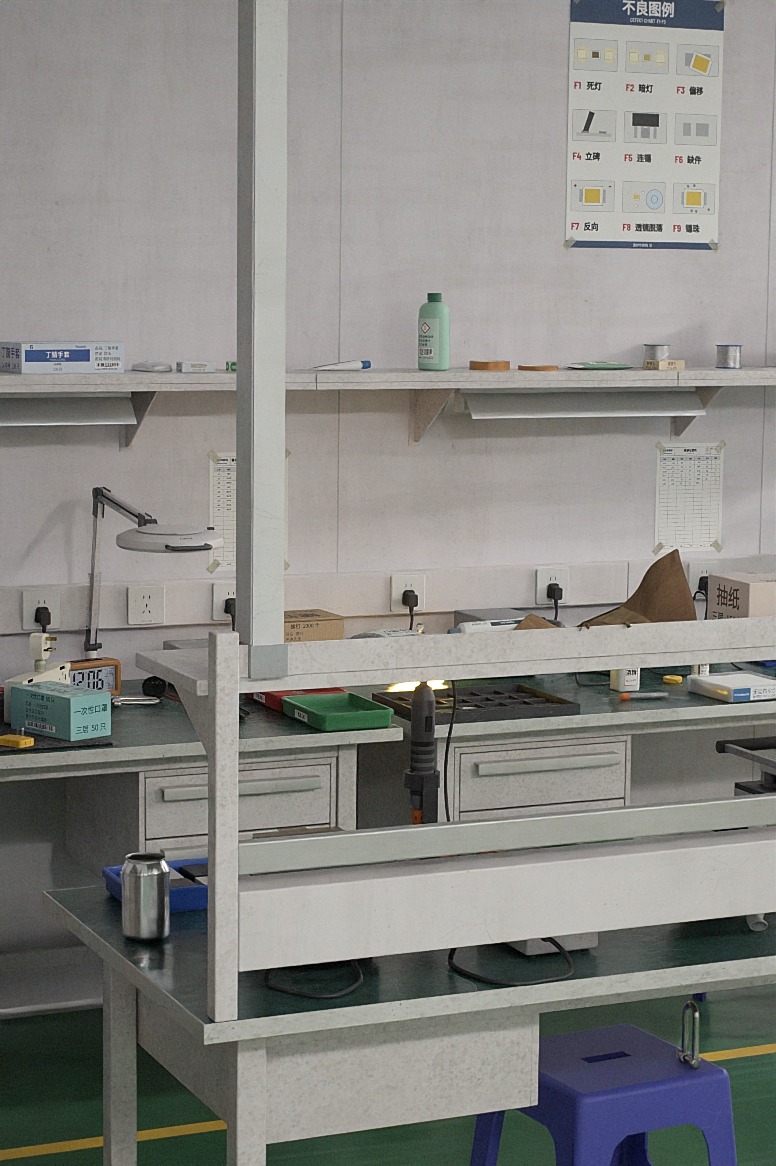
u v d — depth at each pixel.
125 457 5.444
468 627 3.294
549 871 3.161
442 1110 3.292
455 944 3.118
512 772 5.118
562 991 3.188
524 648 3.136
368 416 5.672
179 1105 4.918
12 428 5.331
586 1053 3.847
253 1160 3.113
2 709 5.076
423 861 3.156
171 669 3.048
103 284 5.375
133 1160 3.611
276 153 2.912
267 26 2.888
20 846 5.454
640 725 5.262
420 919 3.093
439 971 3.227
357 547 5.701
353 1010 3.066
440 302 5.562
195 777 4.856
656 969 3.248
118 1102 3.590
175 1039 3.439
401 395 5.700
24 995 5.500
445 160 5.673
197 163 5.429
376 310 5.648
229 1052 3.112
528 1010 3.258
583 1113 3.648
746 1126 4.836
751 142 6.001
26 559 5.379
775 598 3.373
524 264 5.789
